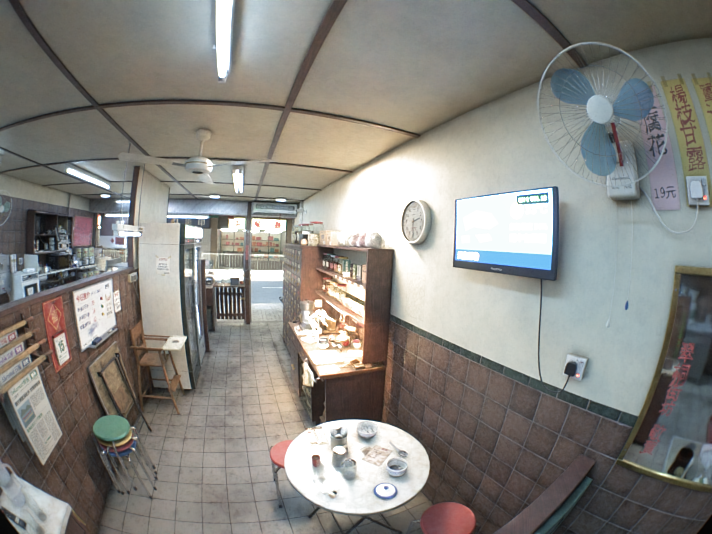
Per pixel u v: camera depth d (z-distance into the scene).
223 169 2.741
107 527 0.467
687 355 0.333
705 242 0.318
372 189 2.432
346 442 1.216
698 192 0.313
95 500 0.575
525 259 0.917
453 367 1.411
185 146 1.900
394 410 1.948
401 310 1.948
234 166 2.540
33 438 0.305
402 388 1.871
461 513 0.913
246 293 5.470
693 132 0.302
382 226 2.248
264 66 0.977
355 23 0.728
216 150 2.087
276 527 1.083
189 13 0.554
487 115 1.203
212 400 2.530
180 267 2.559
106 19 0.395
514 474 0.876
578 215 0.802
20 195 1.576
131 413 1.700
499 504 0.881
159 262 2.454
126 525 0.594
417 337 1.750
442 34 0.742
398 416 1.887
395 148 2.066
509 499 0.841
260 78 1.073
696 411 0.221
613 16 0.339
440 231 1.582
